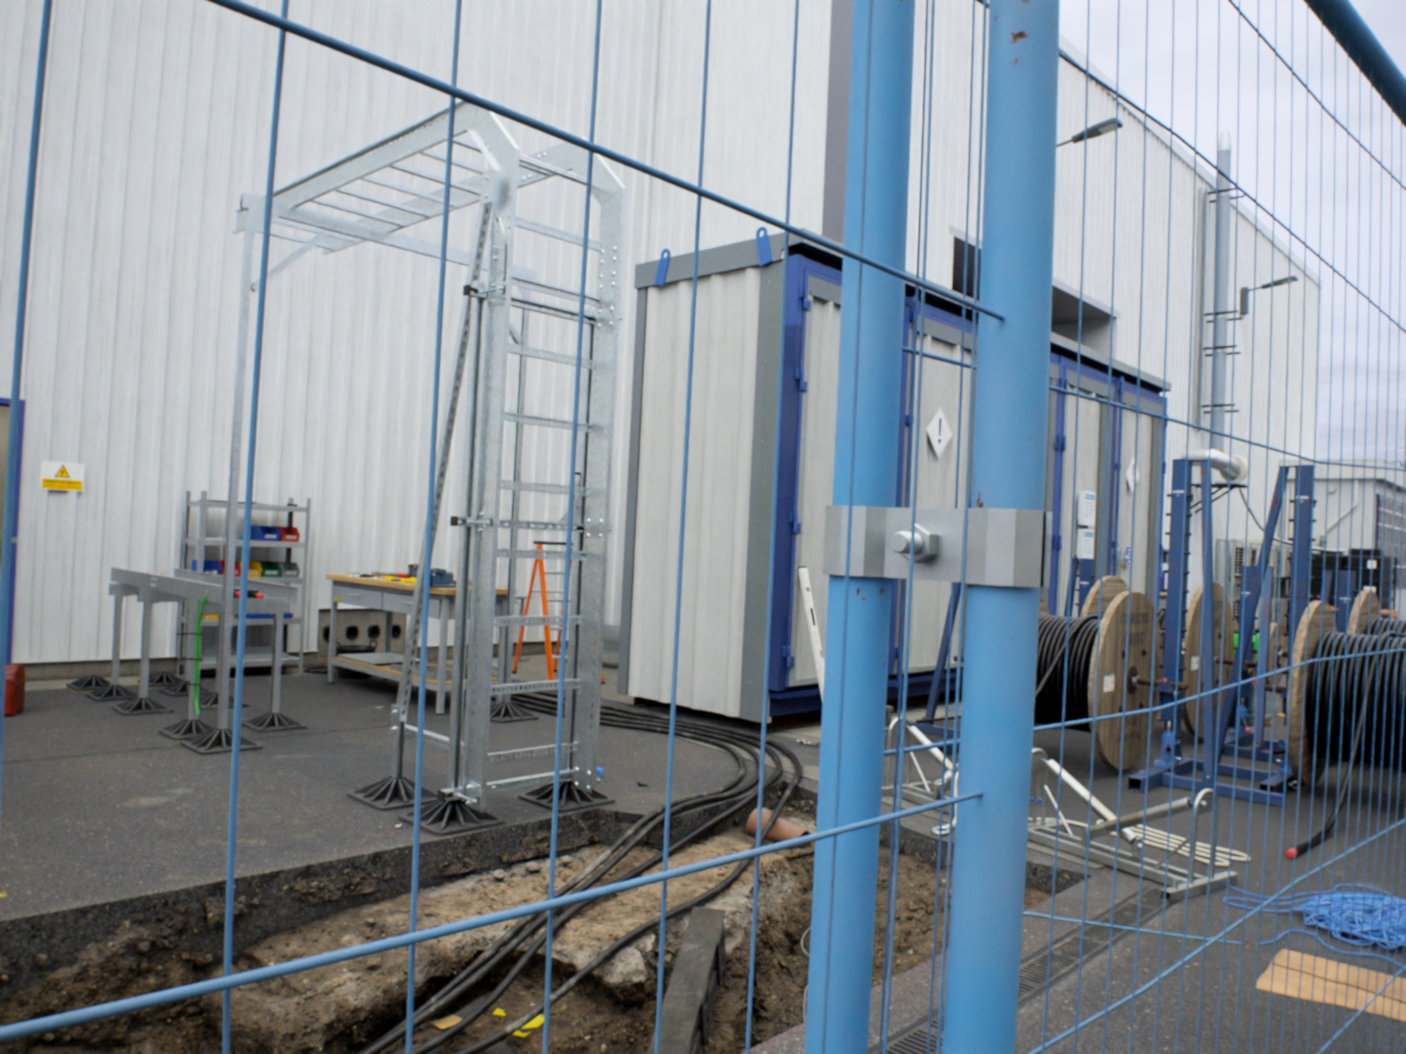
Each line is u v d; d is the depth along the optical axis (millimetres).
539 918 3884
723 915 3784
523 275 7139
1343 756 5625
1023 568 528
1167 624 6098
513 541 7141
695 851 4731
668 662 7586
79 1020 220
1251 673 7325
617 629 10703
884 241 592
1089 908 3755
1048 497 9704
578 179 4974
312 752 5720
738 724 7328
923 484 8070
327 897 3863
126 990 3342
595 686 4844
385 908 3947
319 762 5490
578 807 4823
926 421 8079
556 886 4343
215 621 8053
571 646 4985
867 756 589
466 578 4552
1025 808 535
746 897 4252
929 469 8210
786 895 4575
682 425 7608
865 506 586
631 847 4495
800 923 4496
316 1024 3209
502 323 4456
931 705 7287
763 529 6987
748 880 4386
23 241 213
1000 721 531
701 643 7359
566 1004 3610
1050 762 4655
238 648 250
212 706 6846
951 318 8359
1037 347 534
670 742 365
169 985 3402
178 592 6323
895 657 7851
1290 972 3189
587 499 4939
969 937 534
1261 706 6897
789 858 4720
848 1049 587
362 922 3811
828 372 7136
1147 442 11620
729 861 383
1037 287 534
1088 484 10389
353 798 4791
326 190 5647
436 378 290
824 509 7213
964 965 535
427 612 289
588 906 4125
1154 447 11714
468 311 4635
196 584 6119
